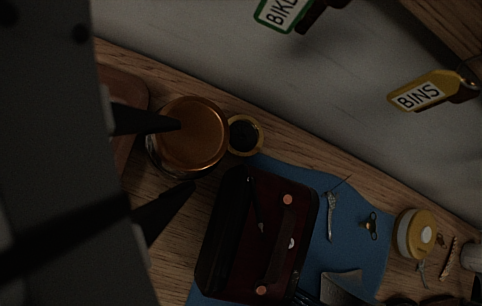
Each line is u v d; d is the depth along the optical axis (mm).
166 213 132
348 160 375
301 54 227
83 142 68
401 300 362
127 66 304
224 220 249
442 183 351
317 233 347
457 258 440
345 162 373
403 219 377
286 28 149
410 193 408
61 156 60
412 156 318
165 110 214
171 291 288
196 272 280
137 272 79
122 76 267
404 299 363
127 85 271
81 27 69
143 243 101
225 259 227
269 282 220
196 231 305
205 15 218
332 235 353
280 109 340
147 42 289
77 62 69
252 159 333
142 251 99
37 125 54
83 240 60
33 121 53
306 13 137
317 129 355
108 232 71
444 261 425
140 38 285
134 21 255
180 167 214
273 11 139
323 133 360
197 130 221
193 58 294
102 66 262
